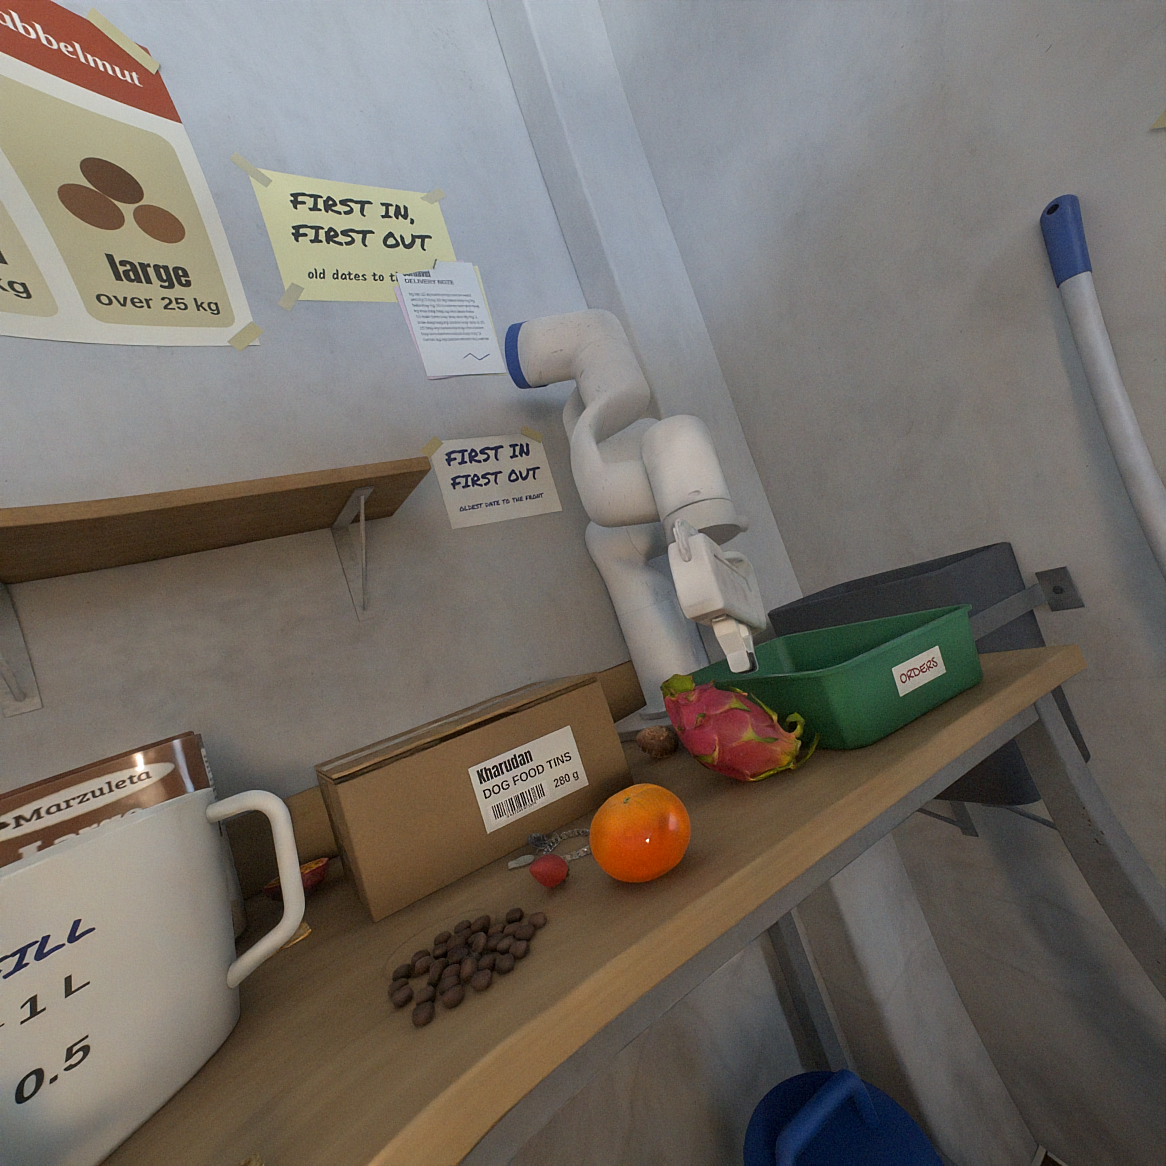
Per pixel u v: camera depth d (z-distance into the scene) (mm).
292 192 1032
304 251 1017
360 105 1135
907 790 506
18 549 663
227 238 966
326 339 1003
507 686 1015
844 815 467
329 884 706
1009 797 817
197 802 451
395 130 1159
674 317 1251
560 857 484
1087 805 670
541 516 1120
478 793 598
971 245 901
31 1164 388
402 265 1097
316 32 1127
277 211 1011
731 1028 1069
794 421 1180
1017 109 853
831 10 1001
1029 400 884
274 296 979
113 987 399
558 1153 902
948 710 594
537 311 1223
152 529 713
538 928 428
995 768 819
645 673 945
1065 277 805
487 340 1147
